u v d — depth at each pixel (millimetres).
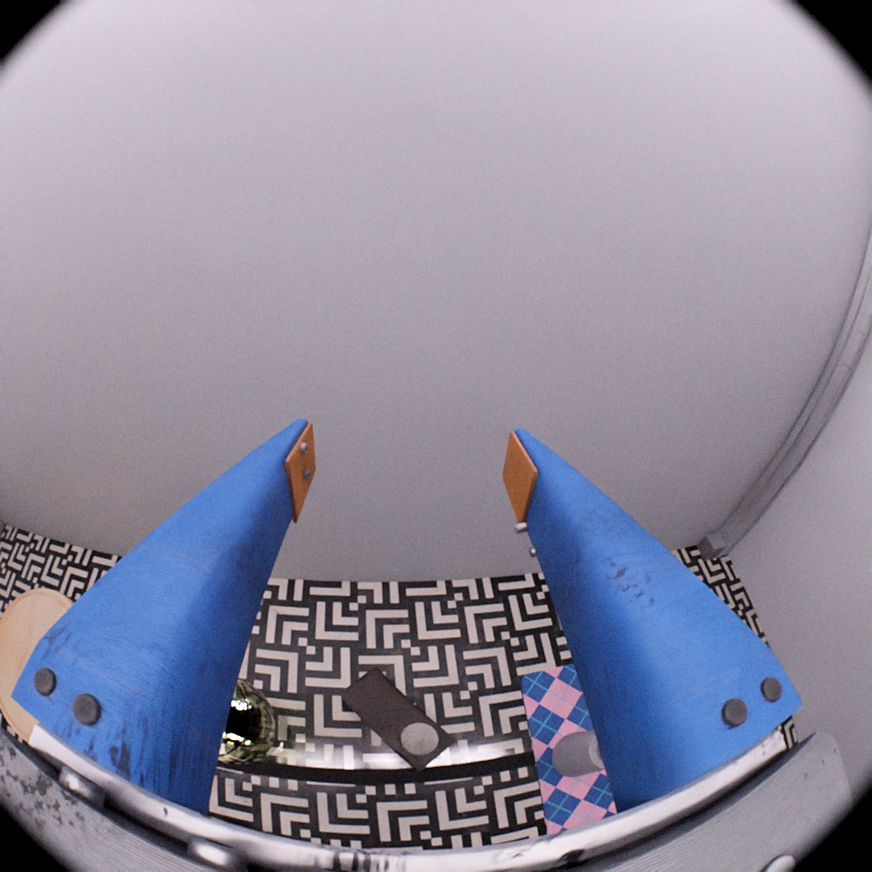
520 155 180
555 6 103
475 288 239
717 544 511
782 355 291
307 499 356
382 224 205
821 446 342
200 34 91
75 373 229
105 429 273
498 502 386
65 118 89
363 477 343
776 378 313
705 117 144
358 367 269
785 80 85
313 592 448
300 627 407
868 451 245
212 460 312
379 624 427
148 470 312
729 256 221
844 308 244
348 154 173
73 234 155
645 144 168
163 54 92
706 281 237
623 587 51
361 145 170
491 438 327
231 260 205
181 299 214
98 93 90
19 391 221
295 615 419
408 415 302
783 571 391
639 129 161
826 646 248
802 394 337
